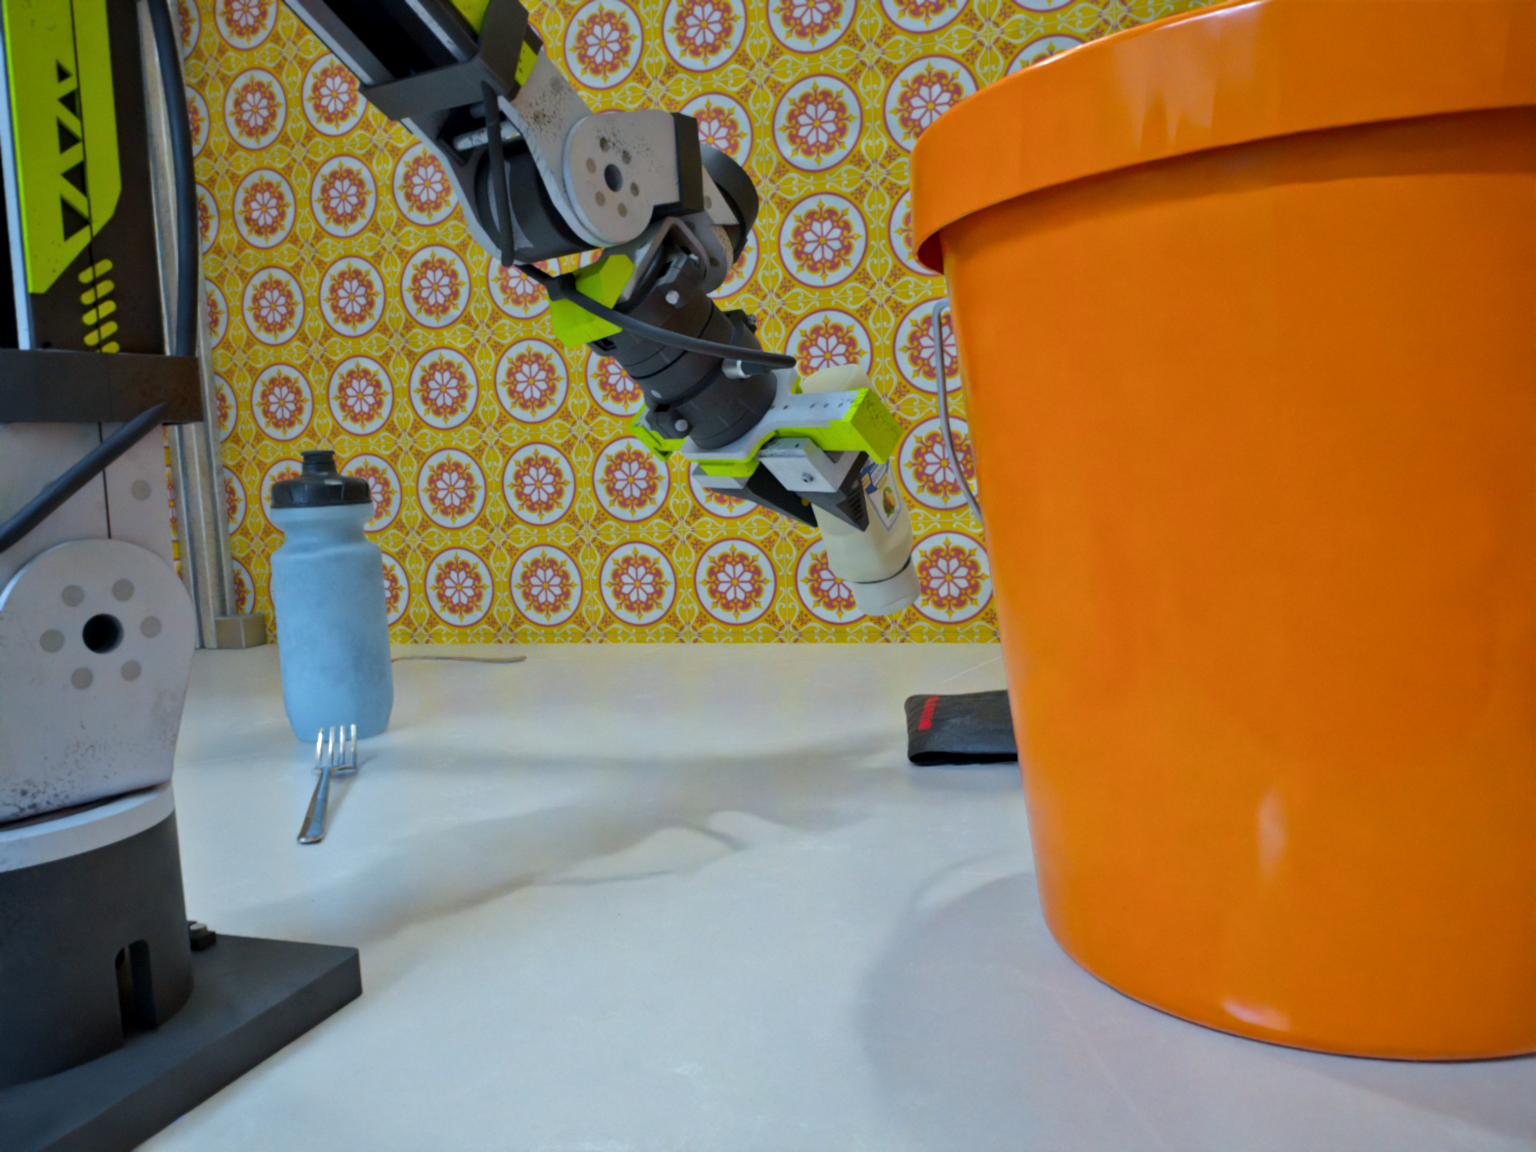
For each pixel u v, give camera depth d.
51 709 0.334
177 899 0.366
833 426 0.567
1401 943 0.312
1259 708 0.313
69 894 0.327
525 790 0.659
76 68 0.337
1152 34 0.285
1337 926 0.316
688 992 0.391
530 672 1.066
